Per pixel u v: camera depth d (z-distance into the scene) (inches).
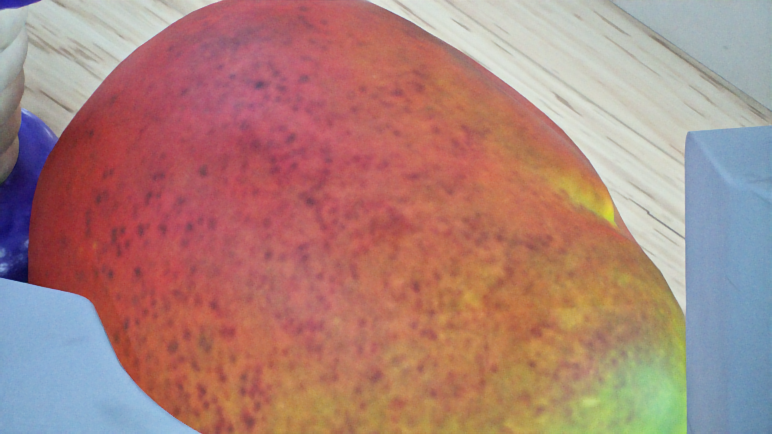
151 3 16.26
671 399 11.07
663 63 17.13
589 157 16.59
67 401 4.75
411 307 10.92
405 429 10.83
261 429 11.13
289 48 11.98
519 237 11.15
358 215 11.17
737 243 6.03
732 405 6.33
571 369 10.86
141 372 11.58
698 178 6.71
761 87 16.81
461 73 12.08
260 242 11.26
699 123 16.97
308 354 11.00
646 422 10.99
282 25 12.15
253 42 12.07
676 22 16.78
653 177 16.65
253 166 11.48
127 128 12.14
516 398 10.79
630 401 10.94
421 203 11.19
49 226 12.56
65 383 4.87
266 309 11.14
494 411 10.78
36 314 5.53
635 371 10.98
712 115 17.03
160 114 12.02
